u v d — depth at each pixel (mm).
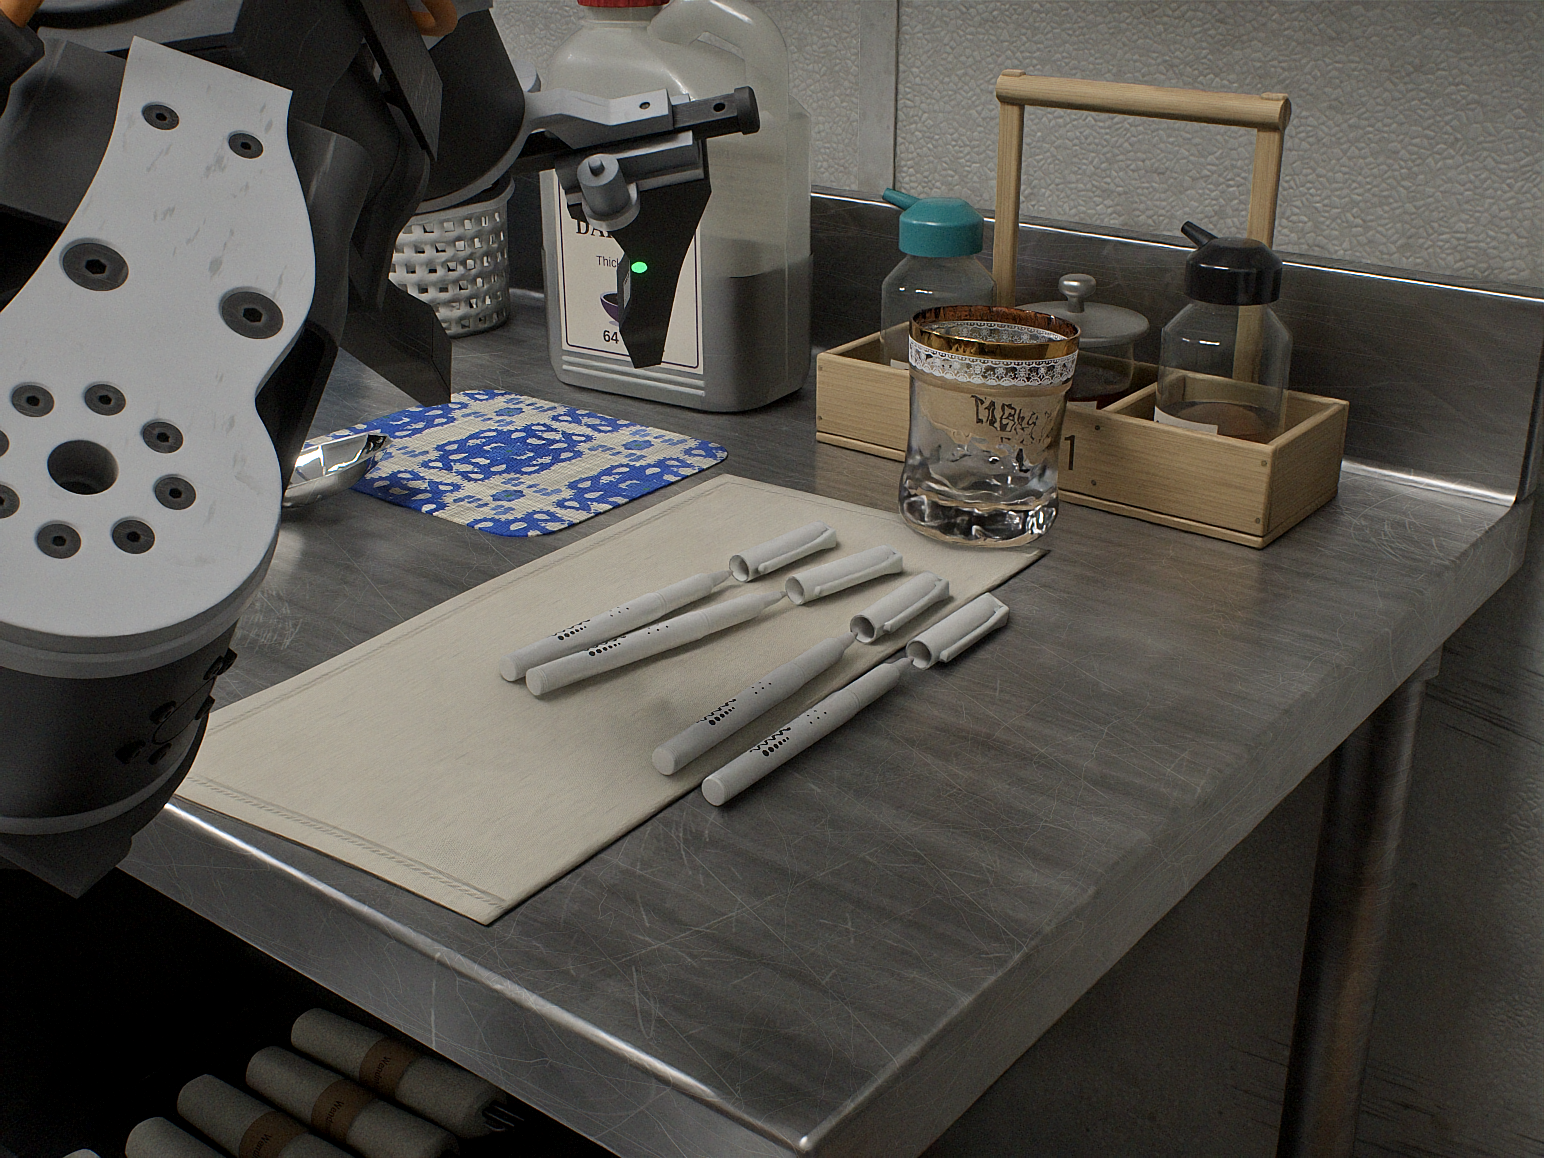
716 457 911
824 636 709
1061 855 562
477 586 755
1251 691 667
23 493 257
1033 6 961
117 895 1411
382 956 534
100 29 323
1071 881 548
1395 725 878
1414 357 857
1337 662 690
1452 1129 1017
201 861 586
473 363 1075
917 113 1028
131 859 617
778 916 531
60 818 298
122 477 265
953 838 571
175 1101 1356
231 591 263
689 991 497
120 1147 1309
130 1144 1273
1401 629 736
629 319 554
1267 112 819
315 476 866
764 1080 462
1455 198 855
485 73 464
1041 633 715
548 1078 499
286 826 575
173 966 1460
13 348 269
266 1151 1260
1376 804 895
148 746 290
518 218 1211
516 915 532
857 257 1044
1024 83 892
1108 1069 1166
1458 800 953
